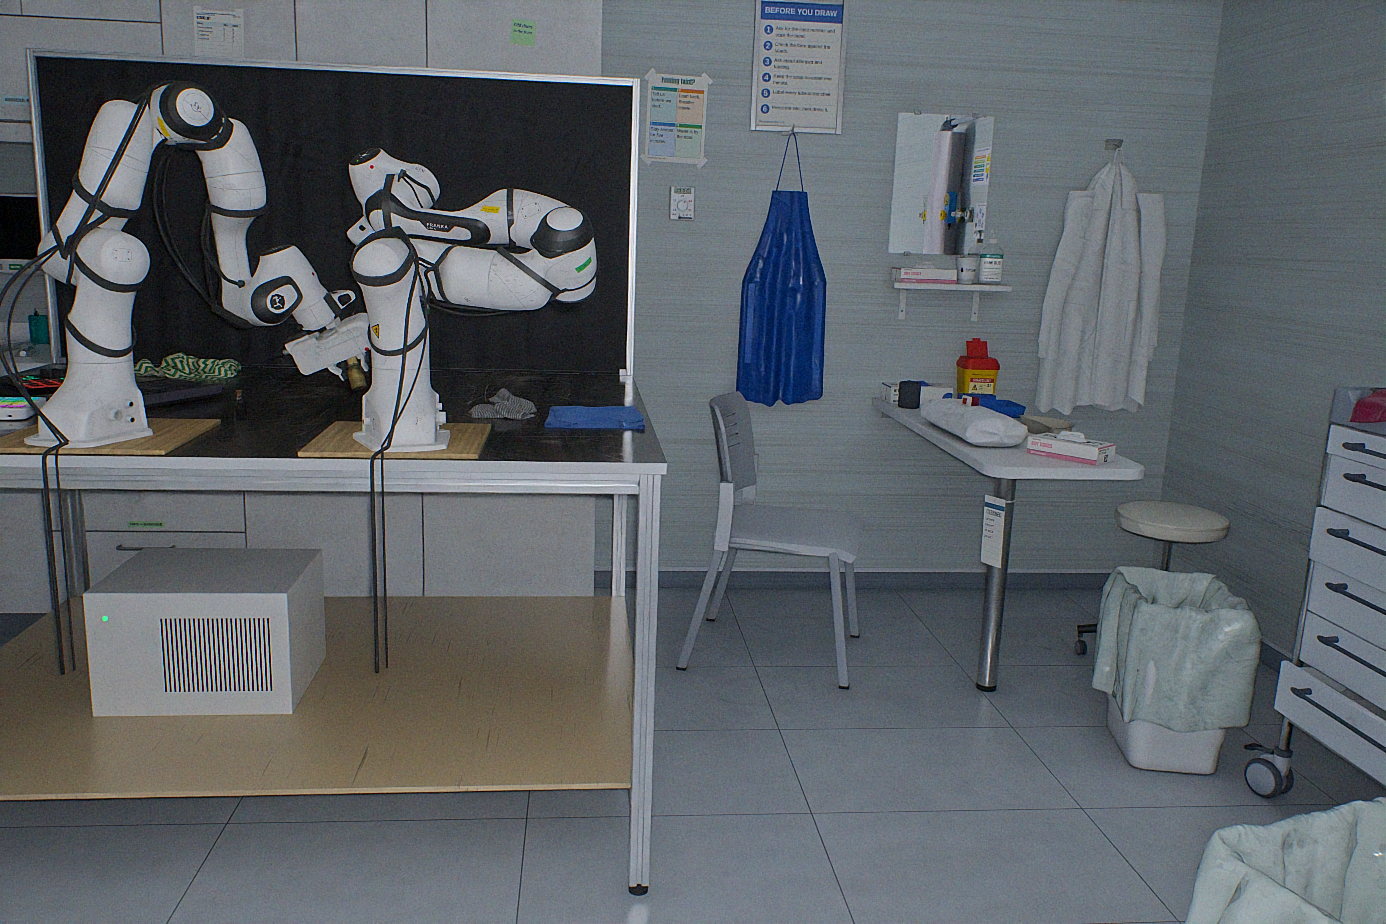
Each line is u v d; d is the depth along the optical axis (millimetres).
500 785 2232
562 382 3104
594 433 2348
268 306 2238
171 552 2724
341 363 3063
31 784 2170
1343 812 1657
